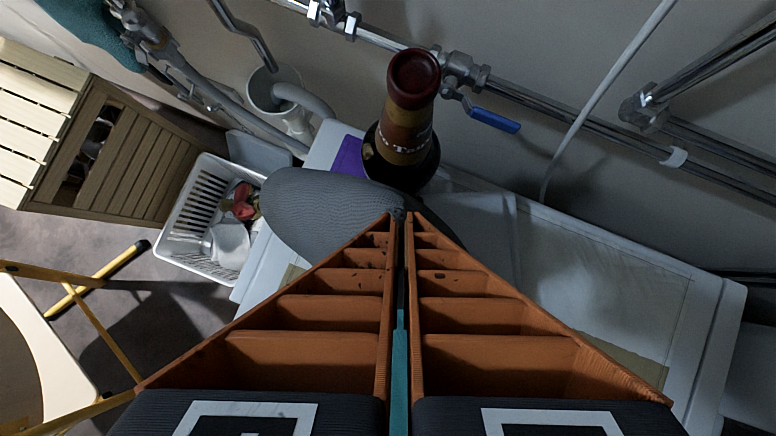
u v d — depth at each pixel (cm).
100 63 103.4
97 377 119.8
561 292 42.9
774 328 60.4
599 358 5.7
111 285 123.1
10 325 65.9
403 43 32.3
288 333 6.2
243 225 124.7
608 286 43.2
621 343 42.6
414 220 12.3
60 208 75.1
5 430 56.2
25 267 87.3
